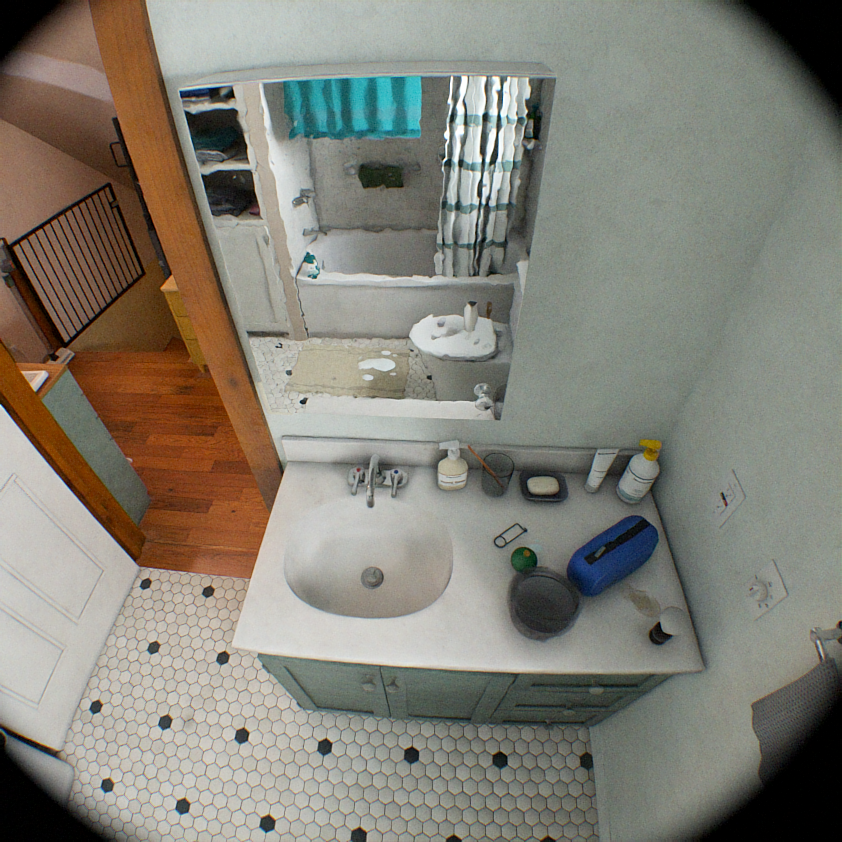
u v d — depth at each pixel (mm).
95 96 2315
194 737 1510
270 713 1577
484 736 1513
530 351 997
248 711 1581
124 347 3896
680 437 1083
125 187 3734
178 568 1995
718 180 711
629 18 568
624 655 905
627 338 953
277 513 1181
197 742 1498
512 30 599
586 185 745
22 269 2687
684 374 1006
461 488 1223
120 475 2012
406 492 1218
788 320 716
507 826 1308
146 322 4200
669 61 600
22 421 1382
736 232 769
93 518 1681
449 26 603
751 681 735
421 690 1200
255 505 2233
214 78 602
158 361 3072
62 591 1515
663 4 547
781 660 667
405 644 943
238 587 1933
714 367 946
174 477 2365
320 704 1449
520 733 1515
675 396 1054
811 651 600
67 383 1672
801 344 685
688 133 667
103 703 1575
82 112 2471
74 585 1576
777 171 685
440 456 1239
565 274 864
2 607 1245
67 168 3045
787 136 642
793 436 699
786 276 718
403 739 1514
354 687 1233
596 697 1174
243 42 629
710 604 903
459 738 1512
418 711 1405
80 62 1975
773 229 746
